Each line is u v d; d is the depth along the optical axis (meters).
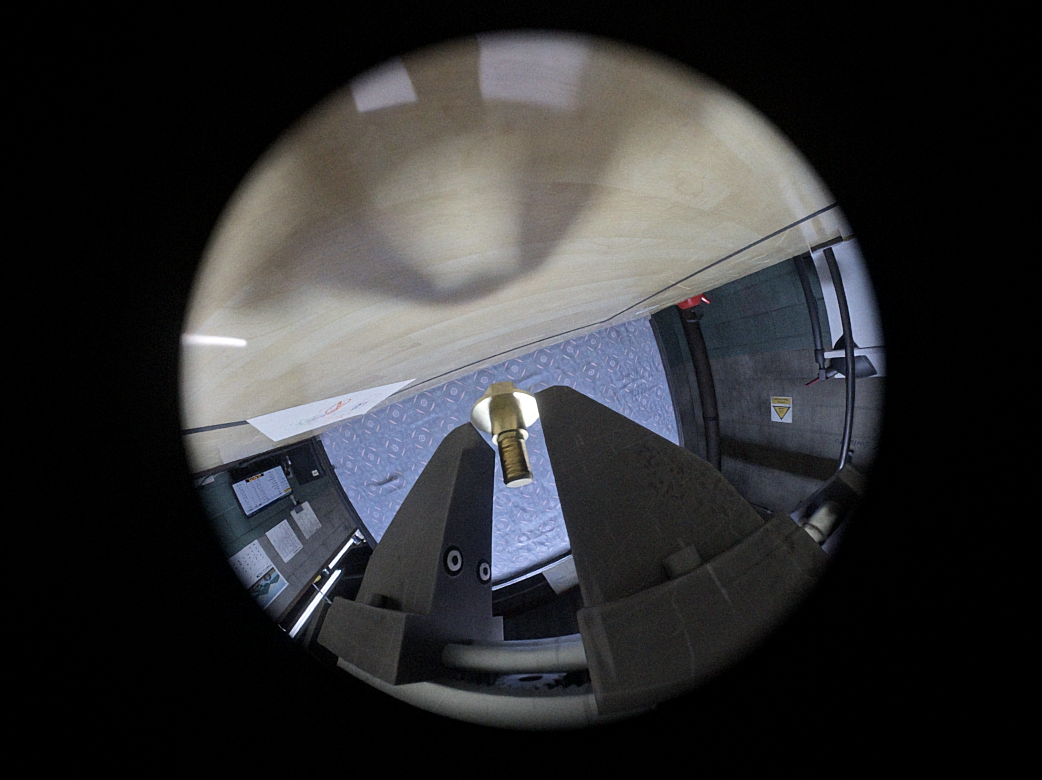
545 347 0.574
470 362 0.327
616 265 0.116
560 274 0.108
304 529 0.831
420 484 0.060
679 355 1.515
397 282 0.059
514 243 0.065
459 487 0.056
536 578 1.996
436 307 0.092
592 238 0.076
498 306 0.127
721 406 1.262
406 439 0.475
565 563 1.214
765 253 0.144
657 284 0.202
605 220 0.063
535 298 0.137
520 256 0.076
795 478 0.673
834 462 0.422
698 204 0.055
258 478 0.598
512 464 0.065
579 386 0.597
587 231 0.069
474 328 0.154
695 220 0.069
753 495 1.016
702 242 0.098
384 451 0.458
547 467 0.568
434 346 0.157
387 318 0.079
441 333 0.134
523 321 0.191
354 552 2.775
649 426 0.665
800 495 0.622
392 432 0.466
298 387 0.088
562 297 0.155
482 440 0.088
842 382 0.384
